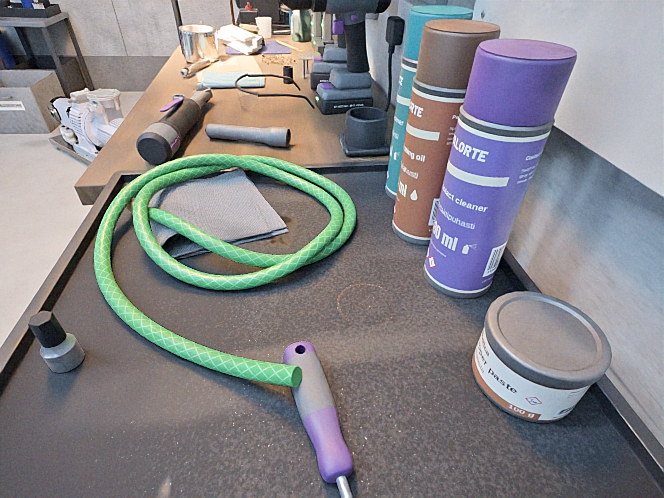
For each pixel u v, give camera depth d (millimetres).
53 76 3009
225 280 374
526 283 382
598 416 290
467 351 332
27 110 2801
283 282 393
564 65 254
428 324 354
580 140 322
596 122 306
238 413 286
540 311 292
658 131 258
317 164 571
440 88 342
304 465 259
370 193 531
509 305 296
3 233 1973
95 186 595
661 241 292
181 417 283
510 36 409
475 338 342
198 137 737
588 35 310
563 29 335
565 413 279
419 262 420
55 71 3136
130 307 345
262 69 1104
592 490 252
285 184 546
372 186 546
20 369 312
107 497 244
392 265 416
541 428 282
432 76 341
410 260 423
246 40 1193
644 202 304
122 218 475
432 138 368
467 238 337
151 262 413
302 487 249
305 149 705
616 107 288
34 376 308
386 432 277
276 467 258
